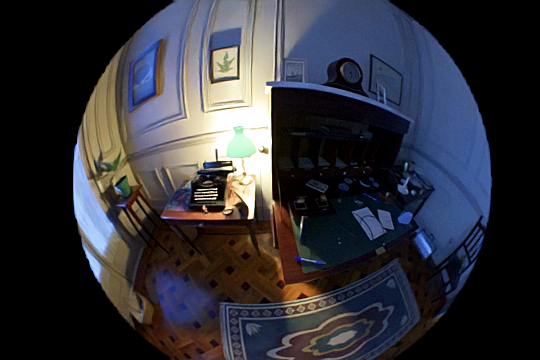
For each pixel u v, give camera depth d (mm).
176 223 720
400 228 522
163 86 539
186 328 326
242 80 705
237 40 495
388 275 794
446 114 455
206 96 715
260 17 374
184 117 758
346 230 558
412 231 481
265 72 700
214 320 518
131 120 554
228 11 262
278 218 640
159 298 458
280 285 897
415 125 1022
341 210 676
